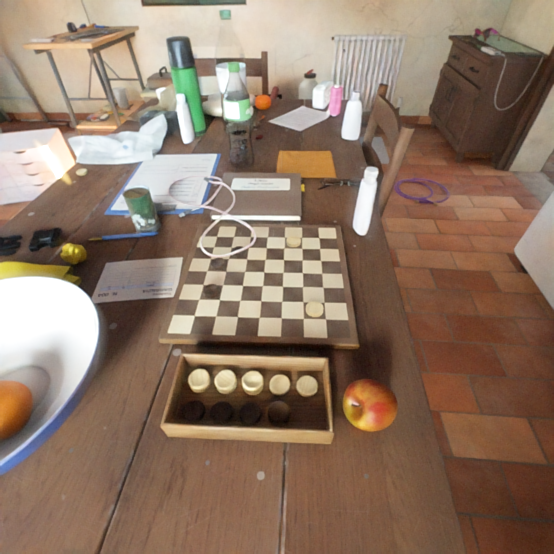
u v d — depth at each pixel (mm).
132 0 2673
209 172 873
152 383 443
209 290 540
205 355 434
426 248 1811
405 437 387
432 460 369
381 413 356
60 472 367
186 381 439
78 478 362
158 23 2771
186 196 786
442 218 2015
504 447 1072
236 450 380
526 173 2414
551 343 1355
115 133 1101
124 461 374
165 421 373
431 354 1328
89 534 326
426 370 1278
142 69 3034
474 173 2429
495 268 1686
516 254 1651
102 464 372
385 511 335
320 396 421
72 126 3199
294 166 886
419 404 415
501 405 1171
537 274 1500
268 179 815
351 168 884
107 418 410
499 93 2168
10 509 342
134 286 574
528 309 1486
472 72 2302
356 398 375
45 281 459
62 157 2253
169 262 619
